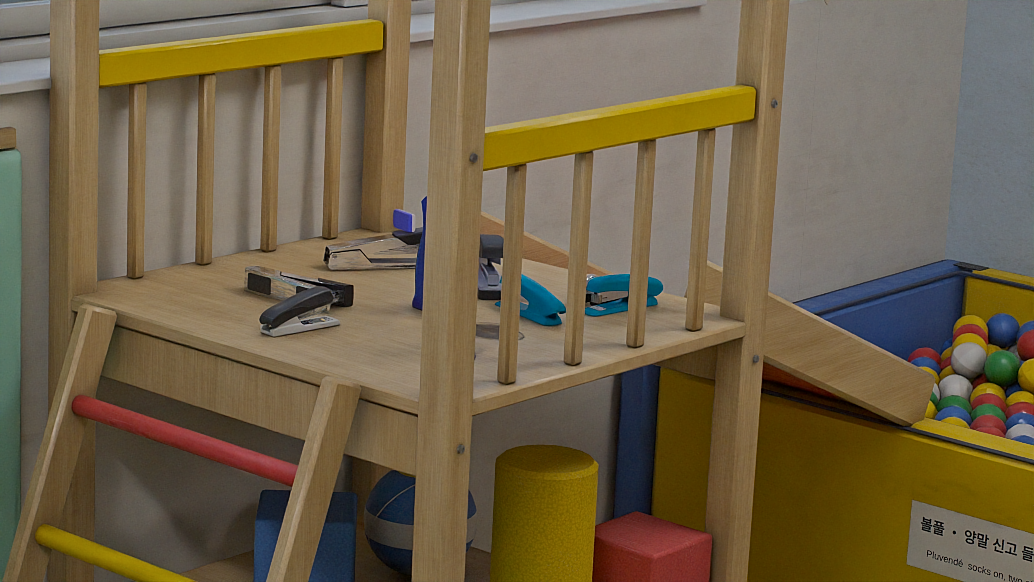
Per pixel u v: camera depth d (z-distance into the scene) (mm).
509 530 3760
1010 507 4481
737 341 3894
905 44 5599
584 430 4979
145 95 3893
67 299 3837
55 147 3801
